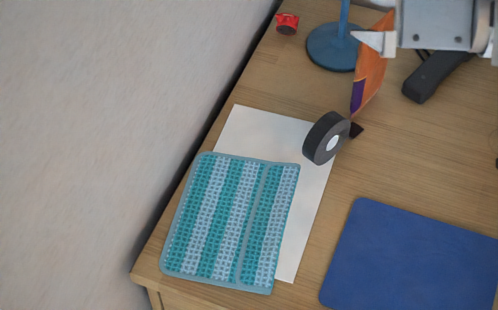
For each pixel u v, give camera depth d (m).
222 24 1.146
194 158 1.147
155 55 0.938
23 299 0.793
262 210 1.076
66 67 0.737
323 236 1.055
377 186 1.106
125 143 0.931
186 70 1.058
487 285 0.995
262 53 1.285
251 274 1.012
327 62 1.252
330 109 1.202
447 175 1.116
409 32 0.689
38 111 0.711
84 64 0.770
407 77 1.243
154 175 1.061
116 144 0.906
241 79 1.248
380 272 1.012
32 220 0.762
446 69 1.203
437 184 1.106
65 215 0.831
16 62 0.651
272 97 1.221
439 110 1.196
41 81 0.700
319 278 1.013
